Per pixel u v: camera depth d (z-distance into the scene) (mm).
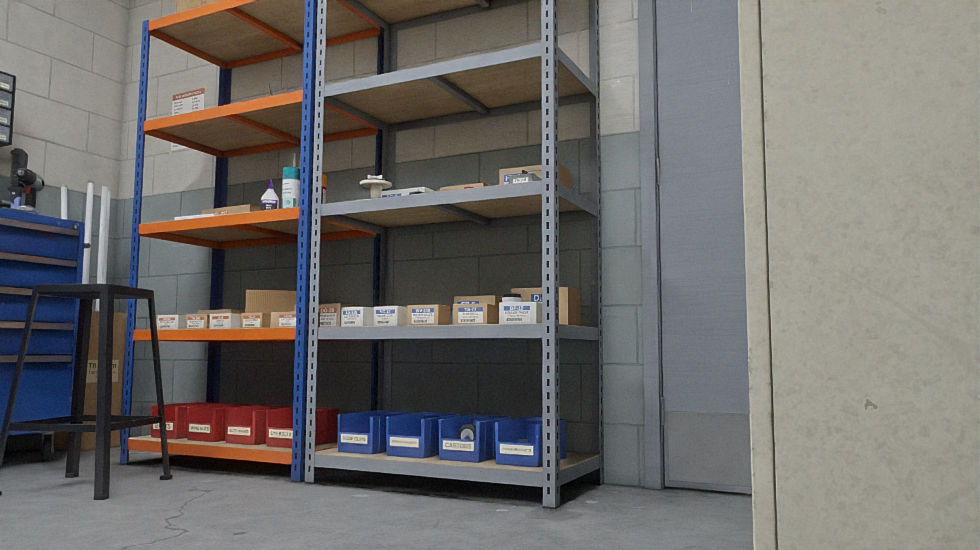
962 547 500
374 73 3028
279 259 3168
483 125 2777
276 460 2505
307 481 2436
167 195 3515
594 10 2612
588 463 2323
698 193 2399
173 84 3564
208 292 3338
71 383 2937
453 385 2737
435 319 2372
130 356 2869
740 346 2299
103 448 2182
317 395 3013
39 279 2837
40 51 3343
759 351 571
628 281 2475
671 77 2473
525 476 2097
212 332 2689
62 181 3414
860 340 538
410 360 2829
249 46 3227
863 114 551
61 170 3411
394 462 2295
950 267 517
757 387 570
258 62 3325
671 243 2424
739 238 2329
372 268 2946
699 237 2385
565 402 2536
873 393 532
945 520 506
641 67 2506
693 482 2326
